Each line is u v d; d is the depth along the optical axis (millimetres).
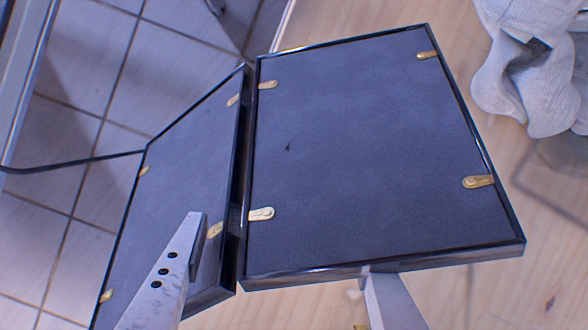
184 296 155
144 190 280
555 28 305
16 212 1281
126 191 1275
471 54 357
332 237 171
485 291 376
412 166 187
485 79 335
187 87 1247
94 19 1228
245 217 185
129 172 1270
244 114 243
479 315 379
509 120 362
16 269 1298
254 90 247
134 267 231
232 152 220
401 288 156
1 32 391
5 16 389
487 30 353
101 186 1274
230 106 257
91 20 1228
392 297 151
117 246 262
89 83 1245
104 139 1261
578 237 372
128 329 130
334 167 196
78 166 1268
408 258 156
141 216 261
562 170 367
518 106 335
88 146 1262
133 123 1256
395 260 157
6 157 503
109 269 249
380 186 183
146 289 145
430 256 155
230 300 377
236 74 278
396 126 206
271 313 378
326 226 175
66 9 1225
